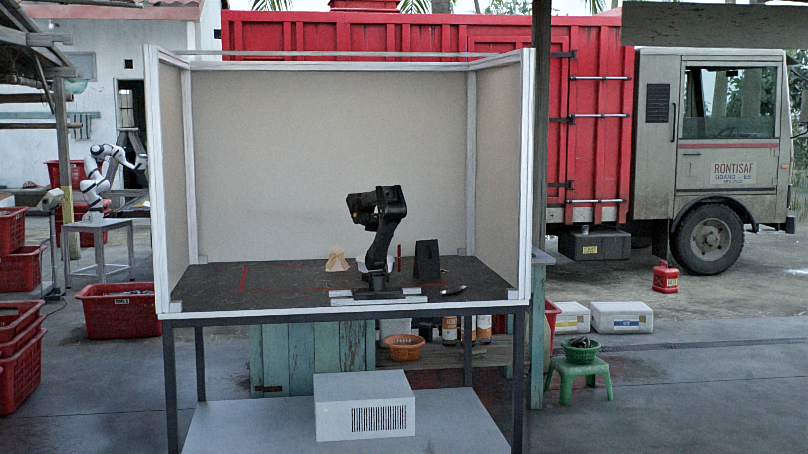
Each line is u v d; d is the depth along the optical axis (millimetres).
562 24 6679
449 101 3643
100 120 11615
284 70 3501
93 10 10202
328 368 3921
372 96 3588
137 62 11565
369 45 6537
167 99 3026
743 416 4028
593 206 7006
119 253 8631
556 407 4156
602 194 7011
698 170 7188
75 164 8866
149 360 4952
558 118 6799
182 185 3381
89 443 3724
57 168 9179
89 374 4694
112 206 11811
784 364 4841
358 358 3934
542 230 4587
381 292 2852
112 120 11638
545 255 4071
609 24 6734
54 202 6283
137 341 5358
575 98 6795
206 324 2734
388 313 2823
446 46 6576
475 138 3647
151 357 5012
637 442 3718
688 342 5312
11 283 6232
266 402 3624
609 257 6977
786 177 7318
